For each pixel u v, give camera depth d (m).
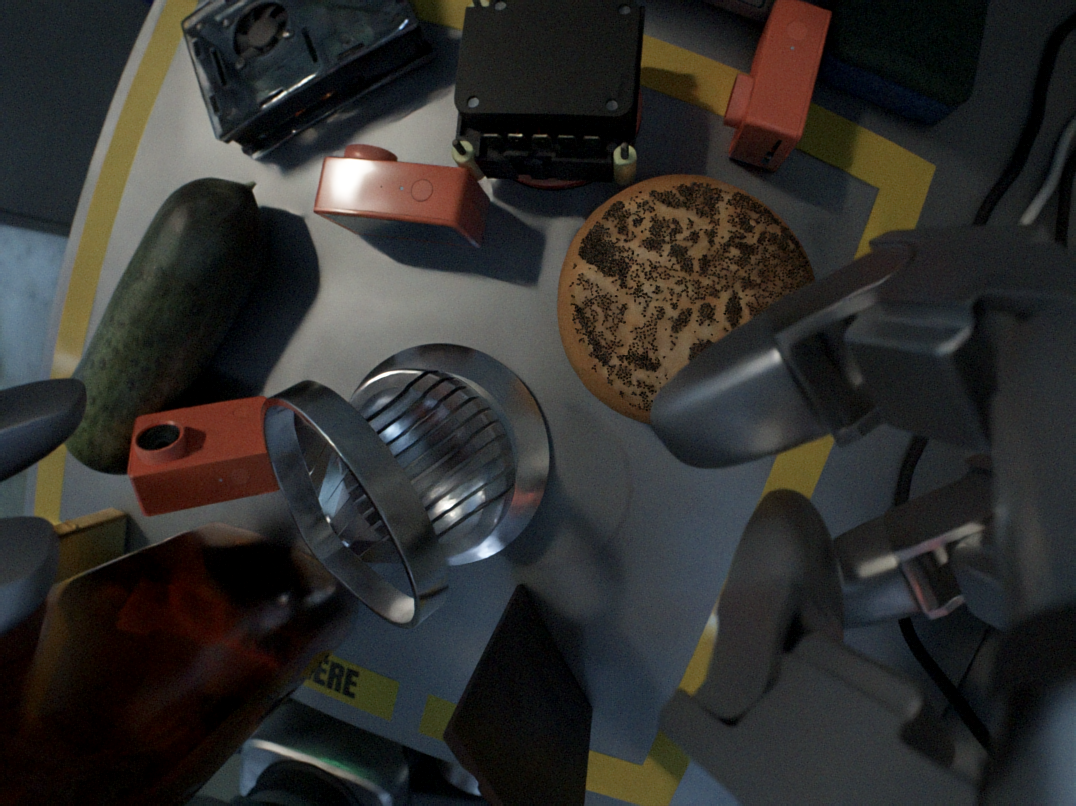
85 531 0.221
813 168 0.240
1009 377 0.058
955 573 0.121
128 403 0.201
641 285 0.199
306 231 0.234
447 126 0.229
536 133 0.202
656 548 0.269
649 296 0.199
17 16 0.379
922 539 0.124
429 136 0.229
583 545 0.267
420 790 0.442
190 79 0.213
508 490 0.235
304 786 0.368
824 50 0.211
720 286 0.198
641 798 0.293
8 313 0.978
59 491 0.247
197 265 0.191
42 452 0.107
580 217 0.240
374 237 0.236
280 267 0.236
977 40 0.201
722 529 0.269
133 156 0.217
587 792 0.292
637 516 0.266
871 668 0.080
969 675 0.312
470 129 0.200
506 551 0.266
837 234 0.246
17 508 1.068
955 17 0.198
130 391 0.199
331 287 0.239
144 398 0.204
